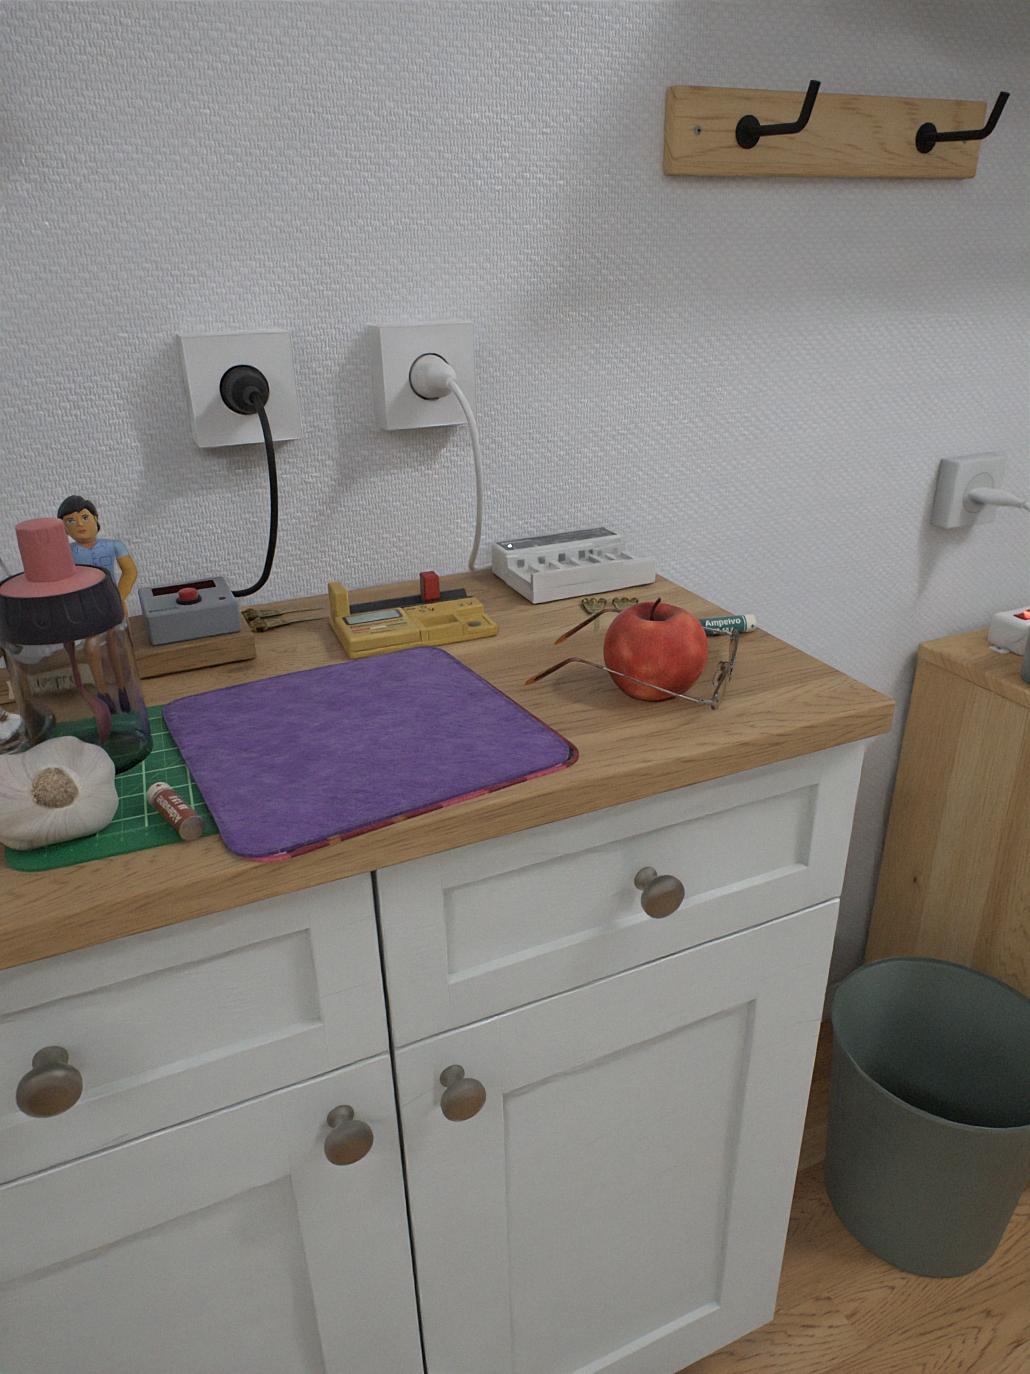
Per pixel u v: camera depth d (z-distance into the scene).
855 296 1.002
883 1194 1.092
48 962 0.482
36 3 0.638
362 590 0.876
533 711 0.640
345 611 0.764
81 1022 0.512
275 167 0.733
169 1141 0.559
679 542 1.032
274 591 0.865
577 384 0.909
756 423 1.013
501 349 0.865
